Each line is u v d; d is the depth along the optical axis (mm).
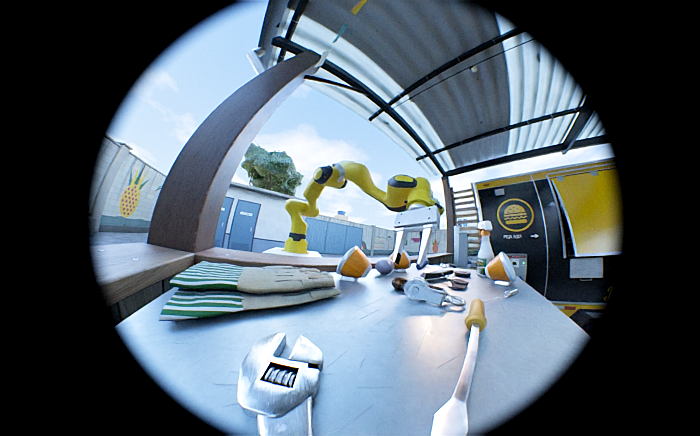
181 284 59
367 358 65
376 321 125
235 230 3154
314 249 7275
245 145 318
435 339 81
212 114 174
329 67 543
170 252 112
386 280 319
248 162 5827
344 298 189
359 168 525
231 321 70
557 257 516
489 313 102
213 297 77
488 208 1408
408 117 1177
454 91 684
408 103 990
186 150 148
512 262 937
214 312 62
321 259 475
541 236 737
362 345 82
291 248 706
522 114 519
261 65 328
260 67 331
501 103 564
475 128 1022
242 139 274
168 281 86
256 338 63
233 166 297
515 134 810
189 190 166
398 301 185
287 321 102
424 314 136
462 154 1598
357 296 203
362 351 74
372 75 704
